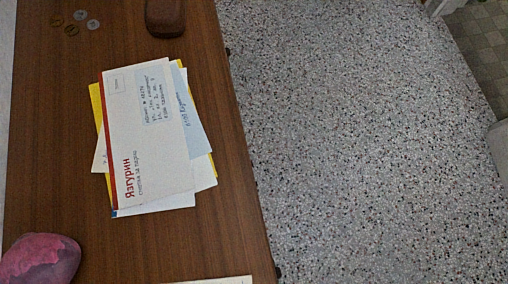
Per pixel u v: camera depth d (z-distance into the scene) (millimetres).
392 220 1180
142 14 451
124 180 352
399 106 1354
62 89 405
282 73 1402
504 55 1462
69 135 382
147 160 361
